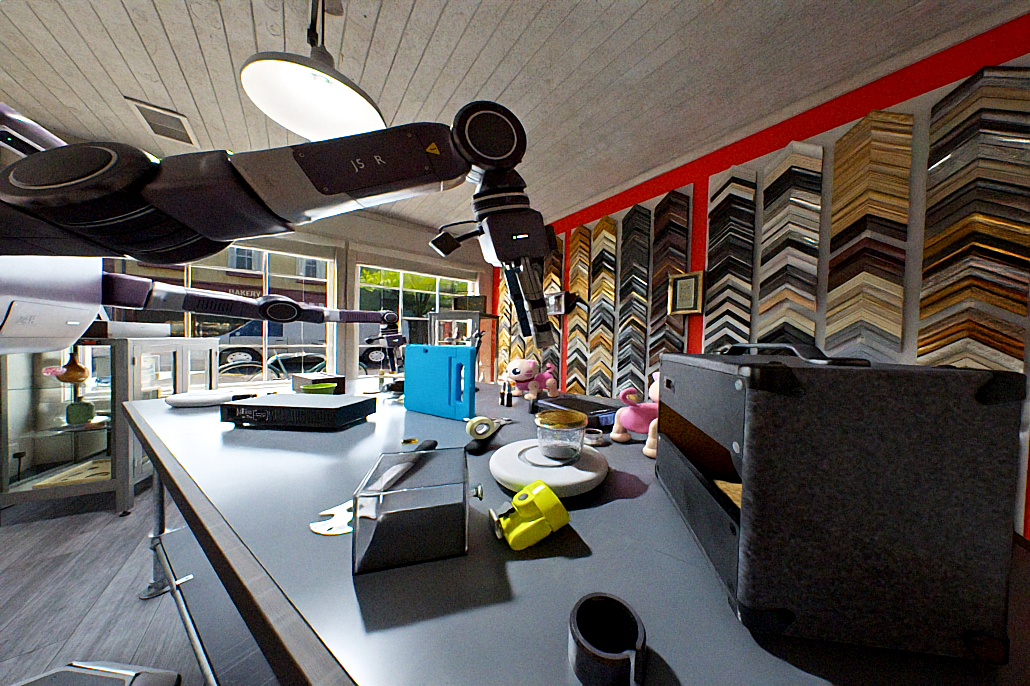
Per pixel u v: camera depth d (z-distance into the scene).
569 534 0.336
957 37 1.095
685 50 1.201
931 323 1.122
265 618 0.231
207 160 0.230
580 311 2.490
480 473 0.485
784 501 0.212
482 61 1.262
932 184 1.126
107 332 1.375
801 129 1.444
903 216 1.183
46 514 1.405
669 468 0.402
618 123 1.609
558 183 2.229
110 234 0.231
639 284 2.071
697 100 1.447
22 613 0.908
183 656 0.793
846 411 0.206
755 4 1.034
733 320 1.629
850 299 1.297
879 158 1.231
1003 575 0.196
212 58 1.266
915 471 0.201
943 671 0.200
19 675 0.743
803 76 1.310
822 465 0.208
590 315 2.444
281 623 0.226
